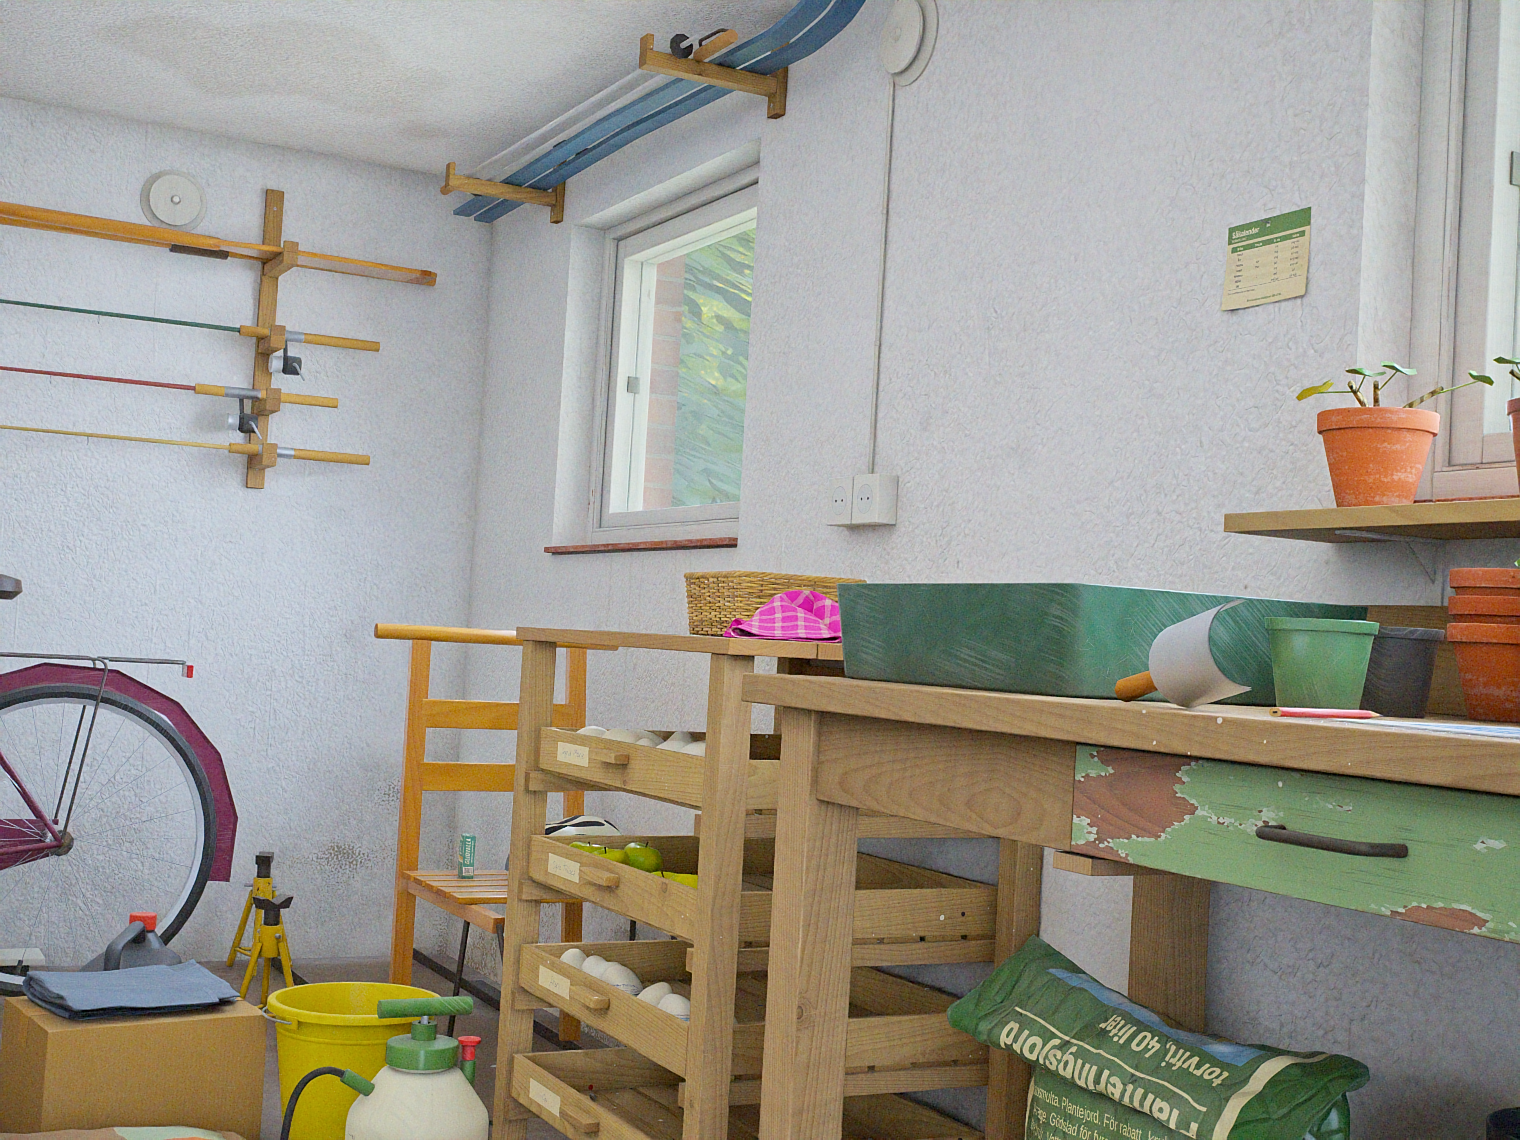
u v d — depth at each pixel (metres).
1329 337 2.214
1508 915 1.202
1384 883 1.296
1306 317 2.250
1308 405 2.237
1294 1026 2.186
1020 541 2.746
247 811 4.695
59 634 4.482
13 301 4.355
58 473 4.484
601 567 4.173
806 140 3.438
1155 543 2.472
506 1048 3.001
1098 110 2.650
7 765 3.922
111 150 4.548
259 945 3.824
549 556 4.467
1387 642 1.707
